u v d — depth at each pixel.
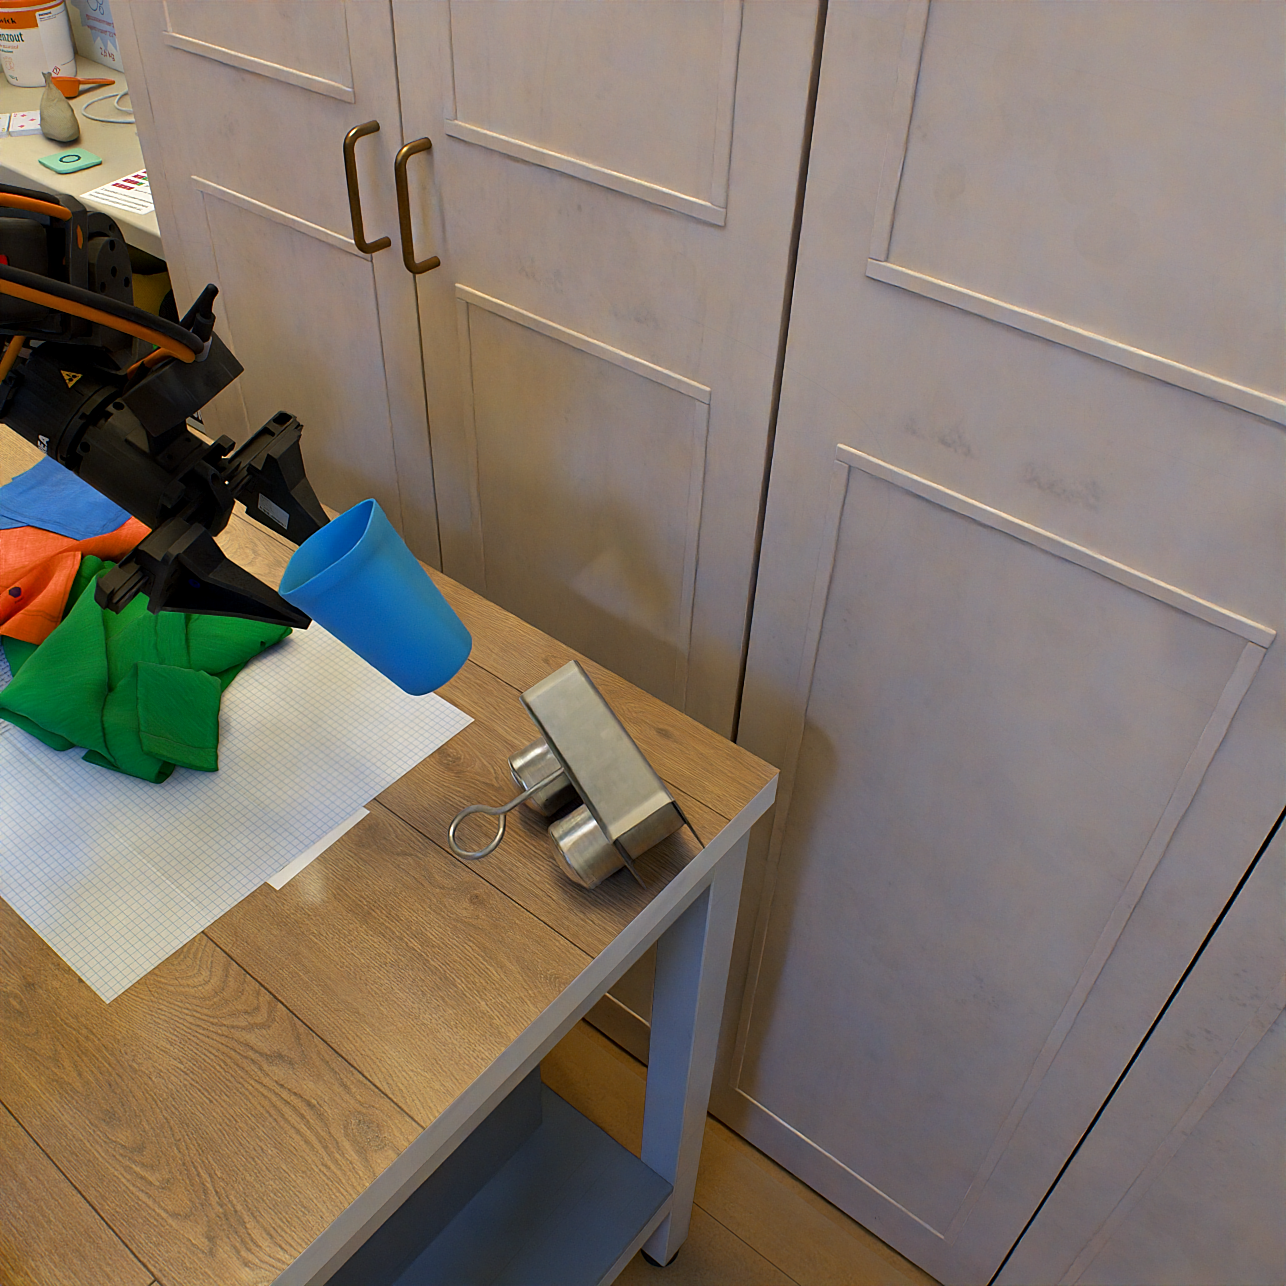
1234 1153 0.911
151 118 1.129
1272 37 0.525
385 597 0.635
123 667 0.827
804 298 0.763
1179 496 0.669
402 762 0.808
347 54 0.909
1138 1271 1.069
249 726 0.828
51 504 1.001
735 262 0.783
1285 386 0.601
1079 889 0.874
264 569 0.959
